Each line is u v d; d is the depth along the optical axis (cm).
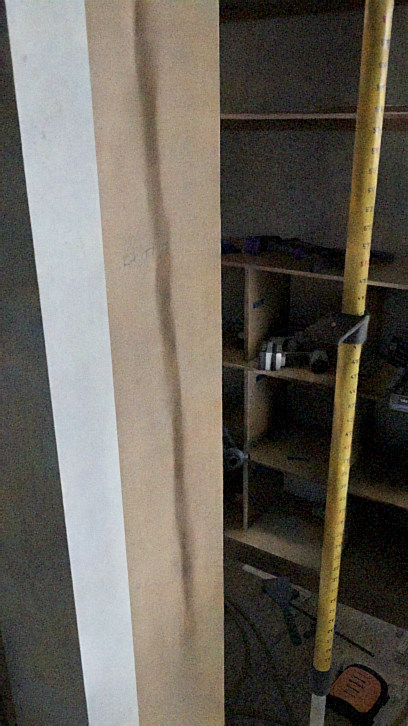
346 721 196.3
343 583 238.1
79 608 99.9
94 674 106.8
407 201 222.4
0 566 108.1
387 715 198.0
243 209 259.1
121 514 104.3
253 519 270.1
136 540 110.2
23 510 98.6
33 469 93.6
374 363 224.2
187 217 104.2
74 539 95.7
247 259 227.6
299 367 233.9
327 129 227.9
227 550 267.0
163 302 103.3
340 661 217.4
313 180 238.9
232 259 228.0
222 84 246.9
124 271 94.0
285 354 231.4
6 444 95.5
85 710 107.6
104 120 84.8
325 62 222.9
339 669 210.7
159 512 114.5
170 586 122.8
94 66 81.5
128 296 95.8
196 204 105.6
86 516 97.0
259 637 225.9
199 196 105.8
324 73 224.3
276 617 236.5
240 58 239.5
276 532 265.5
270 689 207.5
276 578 246.4
